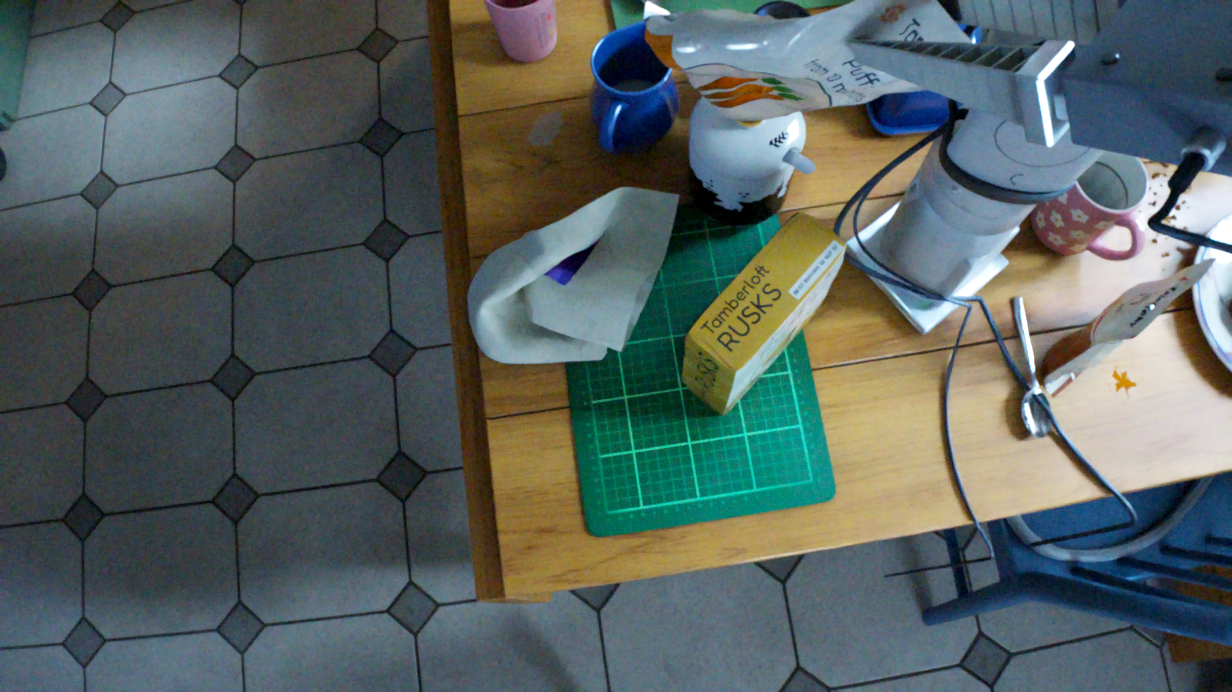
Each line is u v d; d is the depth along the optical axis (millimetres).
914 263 745
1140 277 806
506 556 754
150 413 1593
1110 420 765
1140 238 727
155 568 1502
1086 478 750
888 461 765
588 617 1450
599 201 780
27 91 1844
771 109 484
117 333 1647
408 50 1814
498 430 789
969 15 380
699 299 816
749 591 1451
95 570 1505
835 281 819
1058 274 811
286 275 1667
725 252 829
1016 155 544
